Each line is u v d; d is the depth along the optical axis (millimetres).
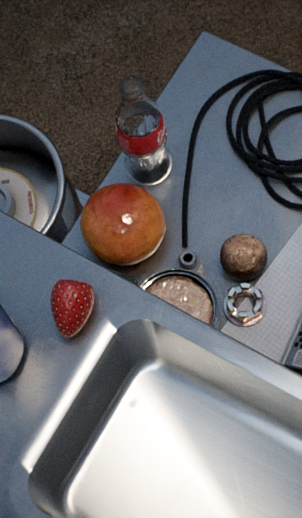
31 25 2296
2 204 1490
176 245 1150
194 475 718
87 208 1118
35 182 1519
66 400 680
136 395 742
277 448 718
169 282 1100
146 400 740
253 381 684
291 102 1198
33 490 671
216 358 686
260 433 723
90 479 724
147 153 1105
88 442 730
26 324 771
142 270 1144
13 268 789
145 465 724
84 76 2233
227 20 2247
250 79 1215
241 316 1090
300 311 1107
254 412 727
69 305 742
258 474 713
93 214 1108
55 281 781
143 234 1101
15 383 756
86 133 2183
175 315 693
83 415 705
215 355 682
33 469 668
